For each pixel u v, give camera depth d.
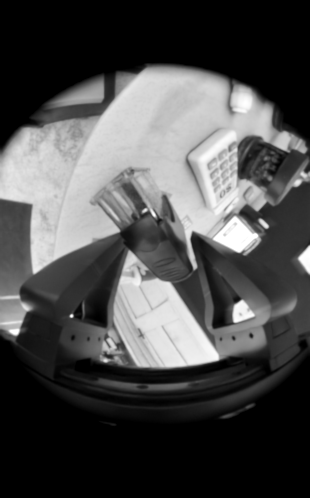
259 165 0.121
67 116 0.256
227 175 0.148
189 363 0.706
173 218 0.087
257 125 0.102
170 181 0.145
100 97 0.222
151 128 0.076
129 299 1.239
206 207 0.254
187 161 0.129
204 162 0.109
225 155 0.106
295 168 0.073
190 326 0.592
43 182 0.505
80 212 0.111
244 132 0.112
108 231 0.159
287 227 0.342
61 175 0.560
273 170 0.105
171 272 0.078
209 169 0.118
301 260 0.289
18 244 0.630
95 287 0.059
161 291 0.964
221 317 0.057
